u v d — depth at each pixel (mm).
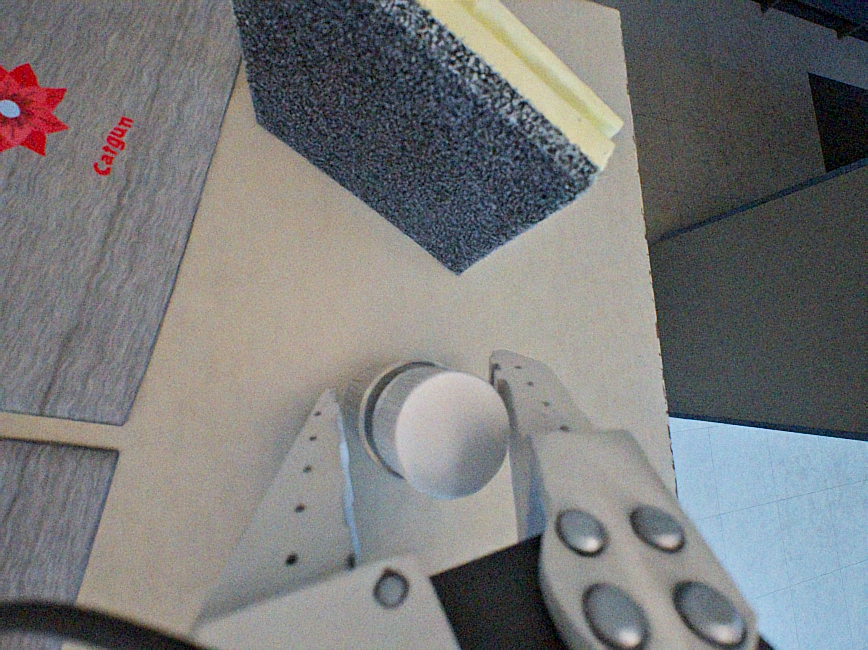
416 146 119
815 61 1948
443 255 172
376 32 92
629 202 223
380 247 173
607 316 207
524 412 88
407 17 86
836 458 1601
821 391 896
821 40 1992
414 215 156
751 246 1034
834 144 1883
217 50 157
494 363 114
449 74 91
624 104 232
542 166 100
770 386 995
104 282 134
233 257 153
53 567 121
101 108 141
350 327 164
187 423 141
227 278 151
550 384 100
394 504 160
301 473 76
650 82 1551
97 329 132
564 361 195
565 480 57
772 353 990
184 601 134
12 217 129
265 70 128
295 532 63
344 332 163
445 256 172
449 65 89
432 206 144
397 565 50
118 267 136
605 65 231
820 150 1859
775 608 1392
